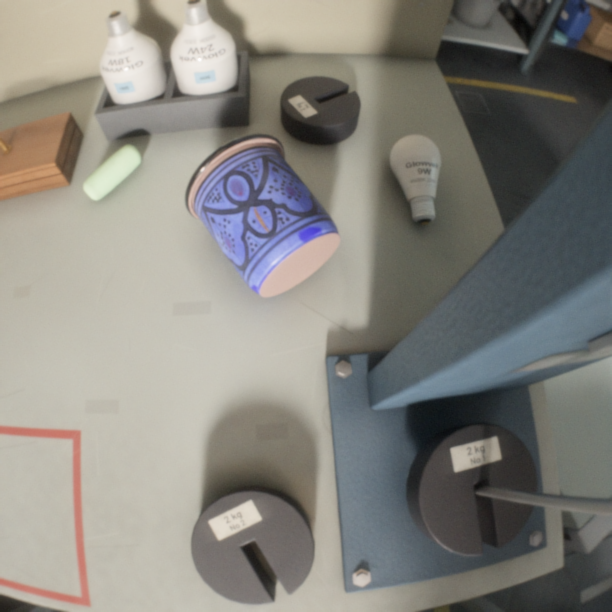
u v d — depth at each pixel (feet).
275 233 0.997
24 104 1.647
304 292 1.279
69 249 1.323
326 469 1.082
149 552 0.972
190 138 1.518
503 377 0.693
